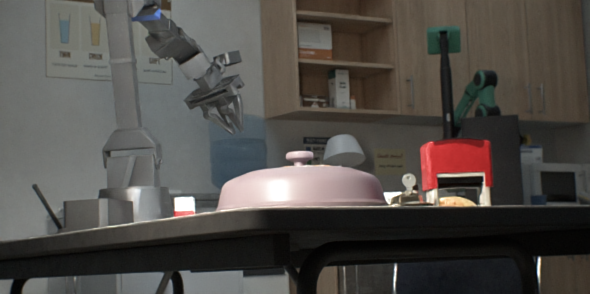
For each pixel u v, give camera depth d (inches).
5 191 191.68
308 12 212.46
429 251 62.98
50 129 196.99
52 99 197.83
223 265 58.44
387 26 223.33
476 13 232.82
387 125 233.69
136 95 78.53
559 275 222.26
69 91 199.59
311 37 216.27
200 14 214.67
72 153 198.50
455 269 115.38
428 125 239.10
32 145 195.02
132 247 68.25
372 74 226.79
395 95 220.50
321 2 227.50
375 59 226.64
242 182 59.05
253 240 55.87
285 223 51.47
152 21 84.36
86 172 199.39
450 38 199.73
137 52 207.06
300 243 75.22
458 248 64.05
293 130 222.04
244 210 51.04
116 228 62.67
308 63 211.93
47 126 196.78
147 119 206.53
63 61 199.64
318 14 213.55
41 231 194.01
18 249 76.82
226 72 216.01
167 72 209.65
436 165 60.78
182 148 209.40
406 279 119.70
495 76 201.70
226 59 93.78
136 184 78.34
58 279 186.06
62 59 199.59
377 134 232.14
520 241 72.40
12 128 193.59
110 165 78.94
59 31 199.93
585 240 67.68
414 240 62.77
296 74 208.91
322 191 57.55
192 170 209.90
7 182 192.04
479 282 112.45
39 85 196.94
